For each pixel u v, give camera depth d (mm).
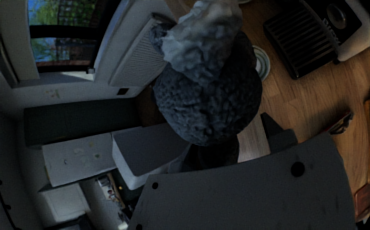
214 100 64
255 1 194
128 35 909
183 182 73
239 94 64
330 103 128
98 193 1776
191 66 53
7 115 697
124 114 2177
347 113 89
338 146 111
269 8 178
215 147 94
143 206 79
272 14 179
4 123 610
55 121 1272
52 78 954
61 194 1121
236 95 63
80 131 1533
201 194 57
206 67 54
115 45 961
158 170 1154
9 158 594
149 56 1200
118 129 2054
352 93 79
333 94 120
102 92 1730
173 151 1338
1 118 540
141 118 2368
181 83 73
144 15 758
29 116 950
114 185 1599
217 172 61
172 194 71
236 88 63
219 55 50
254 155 270
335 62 96
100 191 1820
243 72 65
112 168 1659
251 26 225
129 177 1005
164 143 1381
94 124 1731
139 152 1138
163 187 82
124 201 1621
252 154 273
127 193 1716
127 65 1210
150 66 1400
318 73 140
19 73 537
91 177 1417
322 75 134
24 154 981
